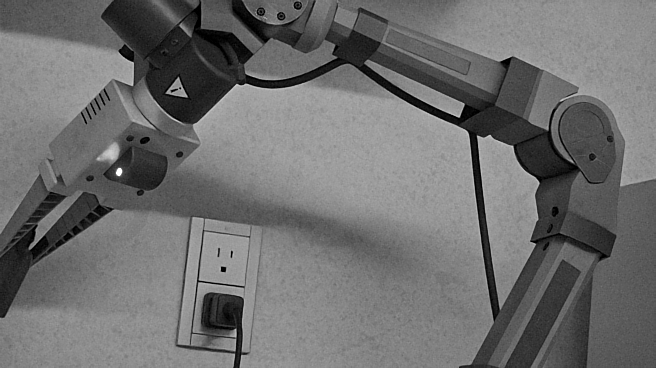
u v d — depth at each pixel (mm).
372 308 1389
